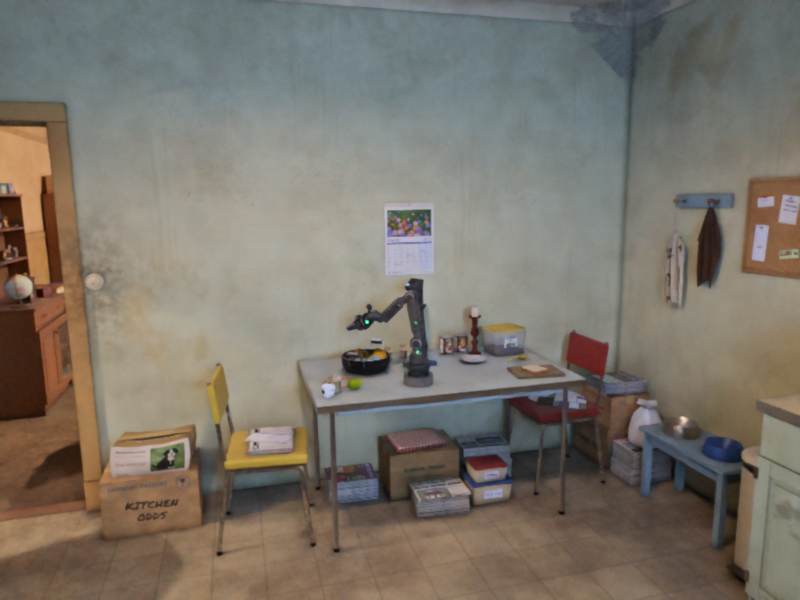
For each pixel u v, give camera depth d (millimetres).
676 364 3487
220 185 3191
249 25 3107
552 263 3791
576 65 3625
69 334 3091
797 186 2668
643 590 2538
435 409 3732
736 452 2837
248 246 3279
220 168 3178
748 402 3004
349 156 3348
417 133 3431
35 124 2965
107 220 3072
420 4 3301
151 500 2997
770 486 2196
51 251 6441
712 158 3140
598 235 3848
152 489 2990
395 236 3487
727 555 2777
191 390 3318
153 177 3098
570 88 3638
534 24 3515
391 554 2819
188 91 3079
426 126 3438
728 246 3071
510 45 3496
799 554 2091
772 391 2865
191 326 3264
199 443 3375
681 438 3113
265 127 3206
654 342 3661
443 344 3467
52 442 4201
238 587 2593
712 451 2877
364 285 3487
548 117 3629
